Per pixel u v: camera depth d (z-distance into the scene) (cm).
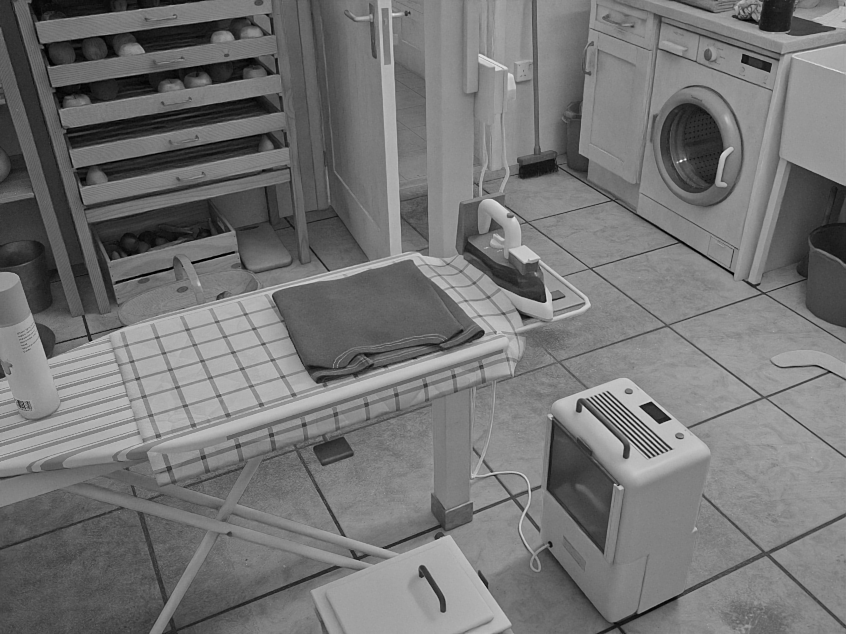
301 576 206.1
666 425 178.6
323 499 227.9
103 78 266.2
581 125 379.7
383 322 137.9
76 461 114.9
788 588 200.2
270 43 284.7
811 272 292.8
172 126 303.1
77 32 256.4
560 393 263.4
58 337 296.1
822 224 310.8
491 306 145.0
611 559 178.4
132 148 281.0
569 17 388.4
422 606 155.4
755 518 218.7
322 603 157.9
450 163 162.6
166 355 133.8
